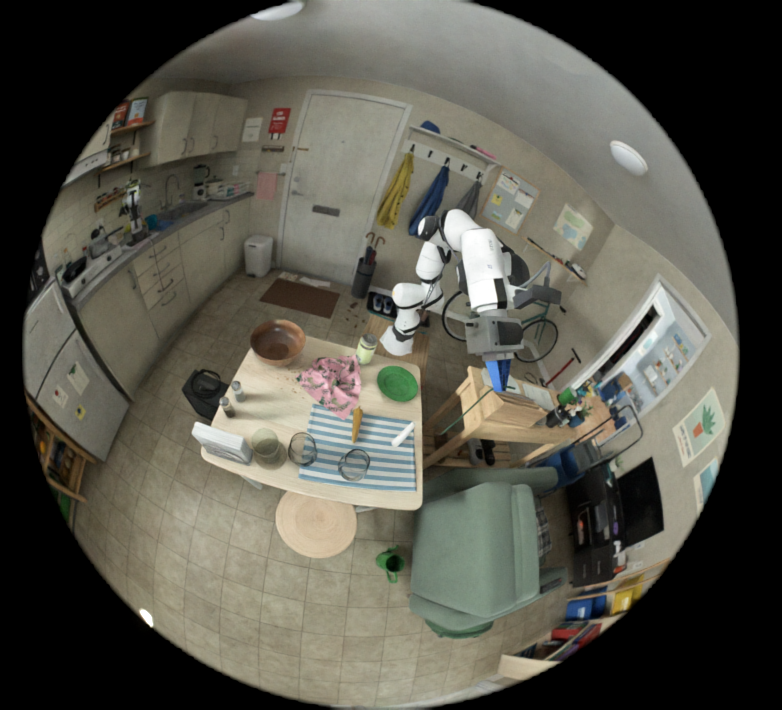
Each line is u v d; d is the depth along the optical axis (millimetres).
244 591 574
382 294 2673
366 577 849
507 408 767
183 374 1301
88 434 457
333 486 581
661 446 744
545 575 530
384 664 374
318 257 2413
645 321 2495
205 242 1477
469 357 2406
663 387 1870
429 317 2693
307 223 2126
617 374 2853
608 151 478
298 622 534
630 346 2620
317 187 1848
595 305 1927
